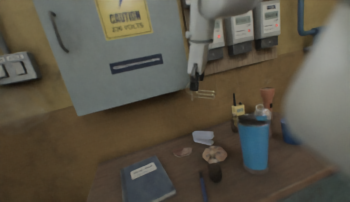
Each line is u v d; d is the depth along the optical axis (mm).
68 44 484
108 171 647
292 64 926
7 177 642
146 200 437
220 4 318
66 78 501
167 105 766
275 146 571
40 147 652
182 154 636
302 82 144
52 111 636
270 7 729
